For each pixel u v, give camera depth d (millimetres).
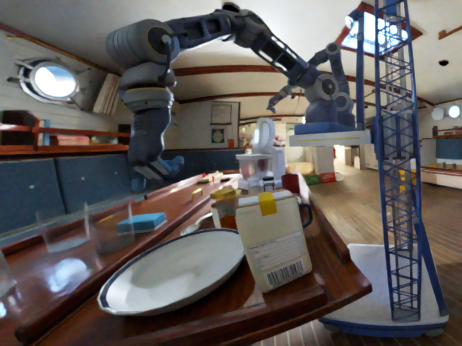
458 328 433
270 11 817
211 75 1263
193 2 440
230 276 128
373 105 4018
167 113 112
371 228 1528
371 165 4986
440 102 3562
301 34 1200
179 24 110
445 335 410
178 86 1079
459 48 1588
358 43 729
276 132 6272
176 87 1071
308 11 943
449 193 2460
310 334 394
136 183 75
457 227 1414
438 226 1488
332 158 4248
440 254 1044
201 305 75
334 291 163
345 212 1922
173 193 352
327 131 519
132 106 69
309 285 167
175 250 120
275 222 169
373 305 497
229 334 60
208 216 270
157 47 83
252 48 350
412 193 953
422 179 3109
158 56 87
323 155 4086
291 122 6680
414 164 3495
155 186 818
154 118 94
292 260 174
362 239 1317
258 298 119
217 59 1064
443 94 3094
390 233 1424
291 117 5419
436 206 2009
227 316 69
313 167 4692
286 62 444
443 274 826
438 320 403
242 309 83
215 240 189
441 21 1190
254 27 303
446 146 3376
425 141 3384
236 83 1723
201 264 129
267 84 2113
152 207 213
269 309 96
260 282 130
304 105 3903
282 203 182
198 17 143
